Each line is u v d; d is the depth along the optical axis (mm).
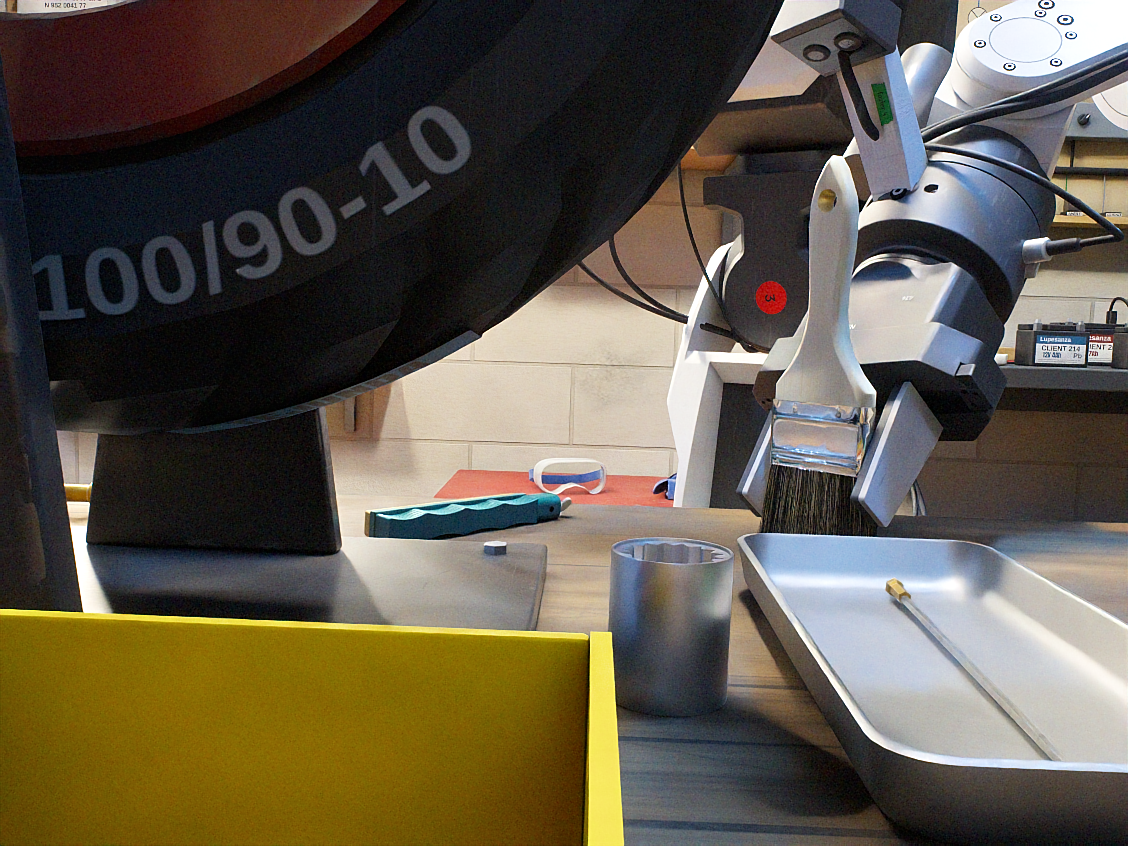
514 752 146
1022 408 2455
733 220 2495
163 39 250
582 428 2556
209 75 250
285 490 396
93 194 253
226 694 147
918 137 498
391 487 2587
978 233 478
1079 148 2431
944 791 201
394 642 146
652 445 2554
